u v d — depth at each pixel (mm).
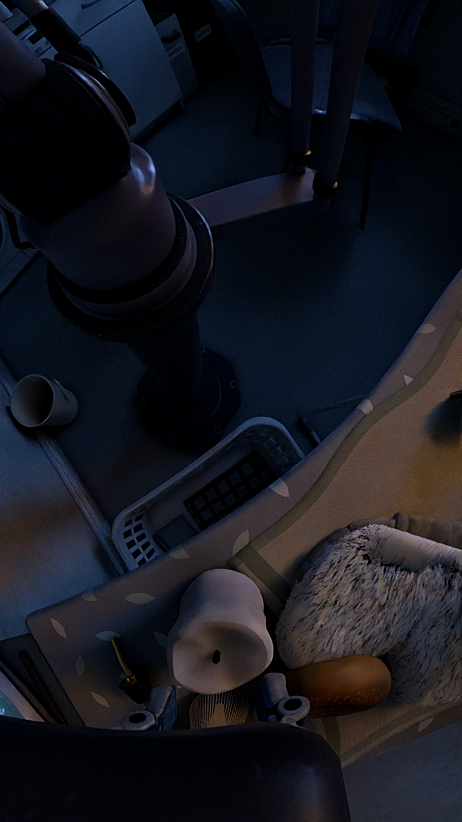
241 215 175
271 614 147
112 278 191
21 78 77
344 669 63
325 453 138
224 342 846
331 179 88
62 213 151
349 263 491
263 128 577
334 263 536
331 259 541
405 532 73
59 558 784
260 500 170
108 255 165
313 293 614
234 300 814
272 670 131
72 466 1208
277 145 563
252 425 604
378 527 90
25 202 131
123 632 226
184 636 137
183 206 192
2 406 1171
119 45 484
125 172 132
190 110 786
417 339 75
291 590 140
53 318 1309
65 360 1262
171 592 205
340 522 122
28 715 258
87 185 126
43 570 710
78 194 134
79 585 758
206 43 442
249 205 168
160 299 207
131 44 476
